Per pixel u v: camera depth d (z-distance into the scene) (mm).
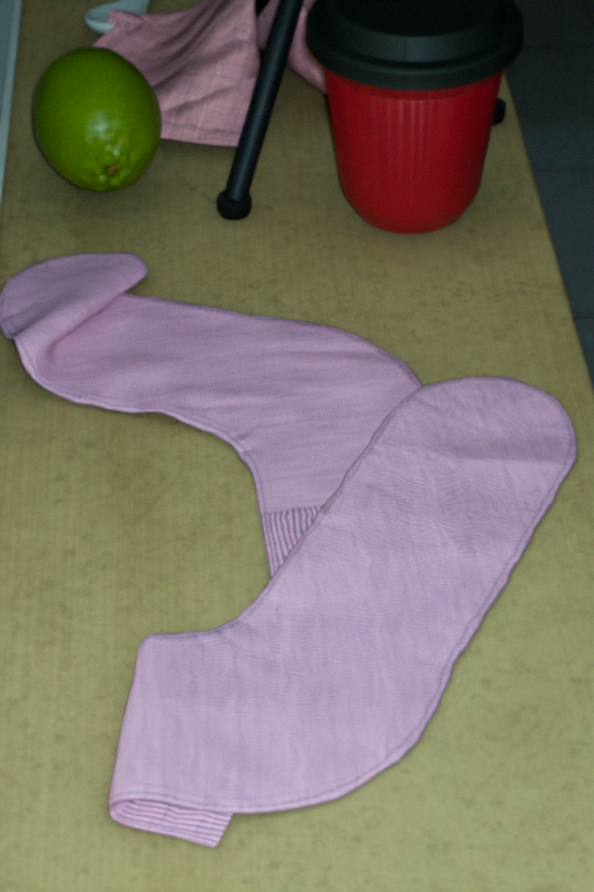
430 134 841
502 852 625
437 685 677
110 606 711
